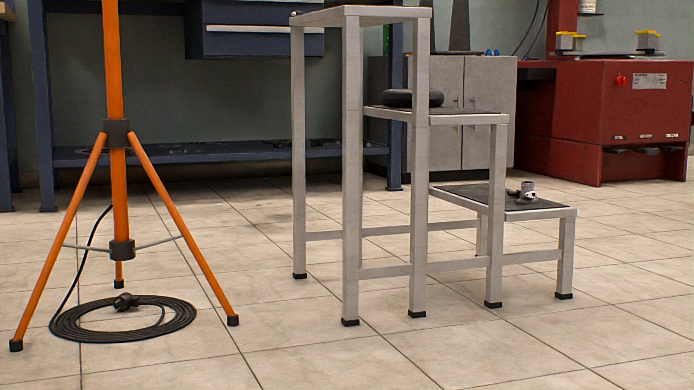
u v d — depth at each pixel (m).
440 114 1.649
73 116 3.502
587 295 1.860
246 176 3.832
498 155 1.700
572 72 3.660
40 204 3.084
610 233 2.558
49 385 1.330
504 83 3.686
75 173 3.541
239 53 3.092
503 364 1.427
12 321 1.664
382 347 1.513
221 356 1.464
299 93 1.922
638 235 2.528
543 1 4.281
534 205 1.814
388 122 3.412
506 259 1.758
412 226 1.664
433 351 1.492
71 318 1.666
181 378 1.360
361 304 1.787
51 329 1.596
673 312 1.732
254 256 2.240
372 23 1.785
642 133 3.579
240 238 2.476
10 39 3.360
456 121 1.649
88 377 1.364
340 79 3.930
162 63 3.605
